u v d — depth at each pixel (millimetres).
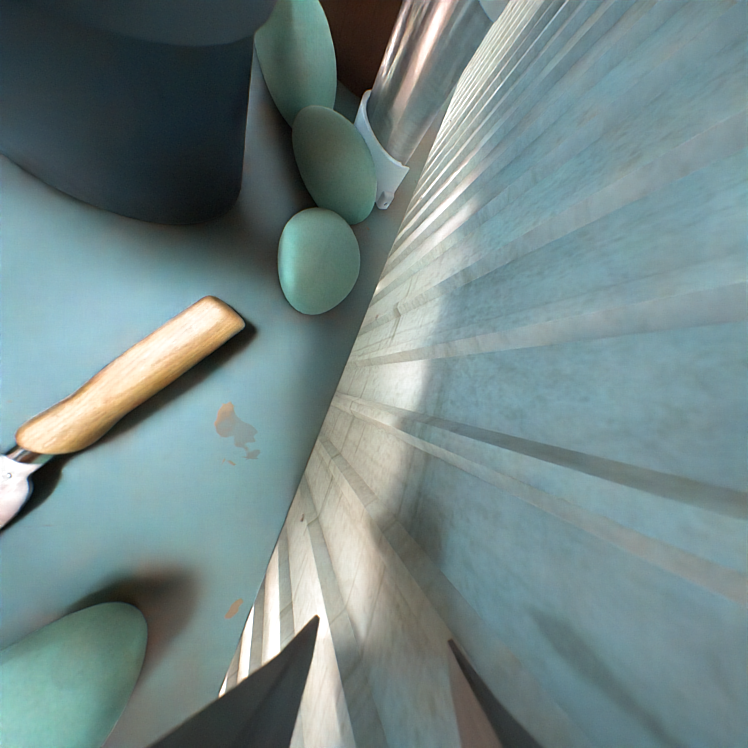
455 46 105
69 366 87
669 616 50
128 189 81
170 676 100
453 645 69
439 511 115
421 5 97
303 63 114
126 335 98
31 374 81
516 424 100
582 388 84
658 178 89
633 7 150
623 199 99
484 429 112
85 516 88
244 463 125
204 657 108
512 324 114
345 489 192
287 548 275
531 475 78
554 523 75
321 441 316
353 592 143
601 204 105
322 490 259
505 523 87
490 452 95
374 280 194
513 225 163
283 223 146
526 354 110
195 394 113
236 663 256
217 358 119
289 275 110
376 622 118
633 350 76
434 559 106
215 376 118
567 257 114
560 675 60
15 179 80
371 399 249
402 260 386
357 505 165
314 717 126
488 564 86
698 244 73
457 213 264
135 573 95
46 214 85
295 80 117
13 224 80
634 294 75
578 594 64
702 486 53
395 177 175
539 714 57
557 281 113
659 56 105
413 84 120
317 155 119
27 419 80
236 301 126
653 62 106
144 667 95
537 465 78
